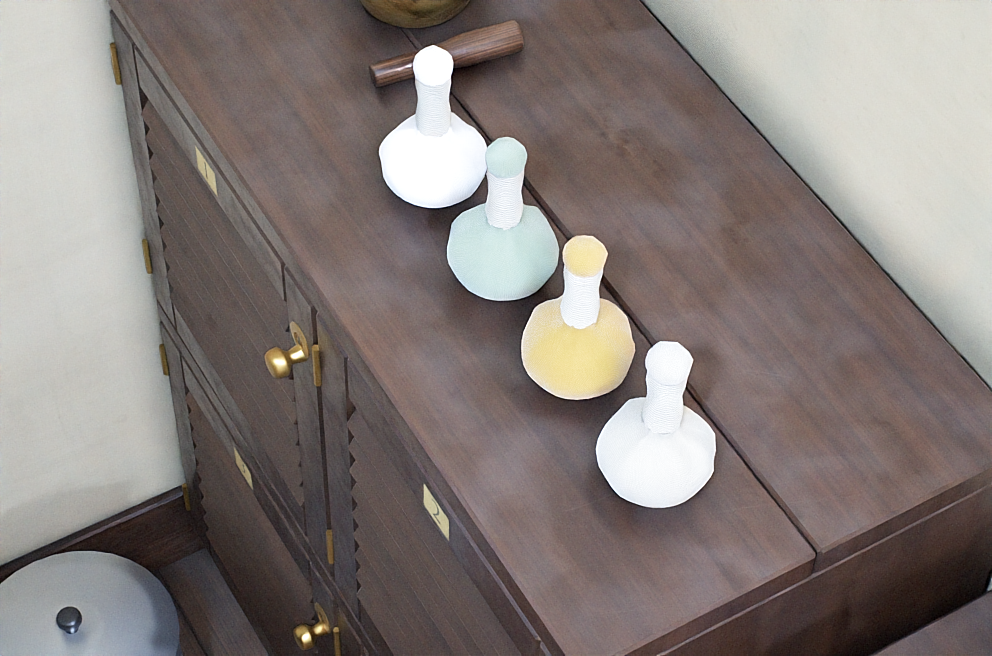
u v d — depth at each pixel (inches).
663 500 62.54
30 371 92.55
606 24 76.96
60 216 86.77
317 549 83.42
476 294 67.99
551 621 61.46
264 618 98.27
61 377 93.92
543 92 74.76
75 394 95.25
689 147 73.24
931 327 68.50
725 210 71.47
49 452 97.20
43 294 89.52
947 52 63.43
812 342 68.02
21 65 79.99
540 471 64.72
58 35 79.90
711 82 75.22
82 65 81.59
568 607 61.76
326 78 74.99
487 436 65.49
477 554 64.64
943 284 68.69
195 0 77.34
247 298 78.08
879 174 69.52
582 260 62.21
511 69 75.44
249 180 71.91
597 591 62.11
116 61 80.83
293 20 76.78
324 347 70.85
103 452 99.29
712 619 62.41
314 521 82.01
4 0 77.38
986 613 67.41
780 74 72.65
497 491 64.23
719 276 69.66
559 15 77.20
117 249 89.95
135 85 80.00
